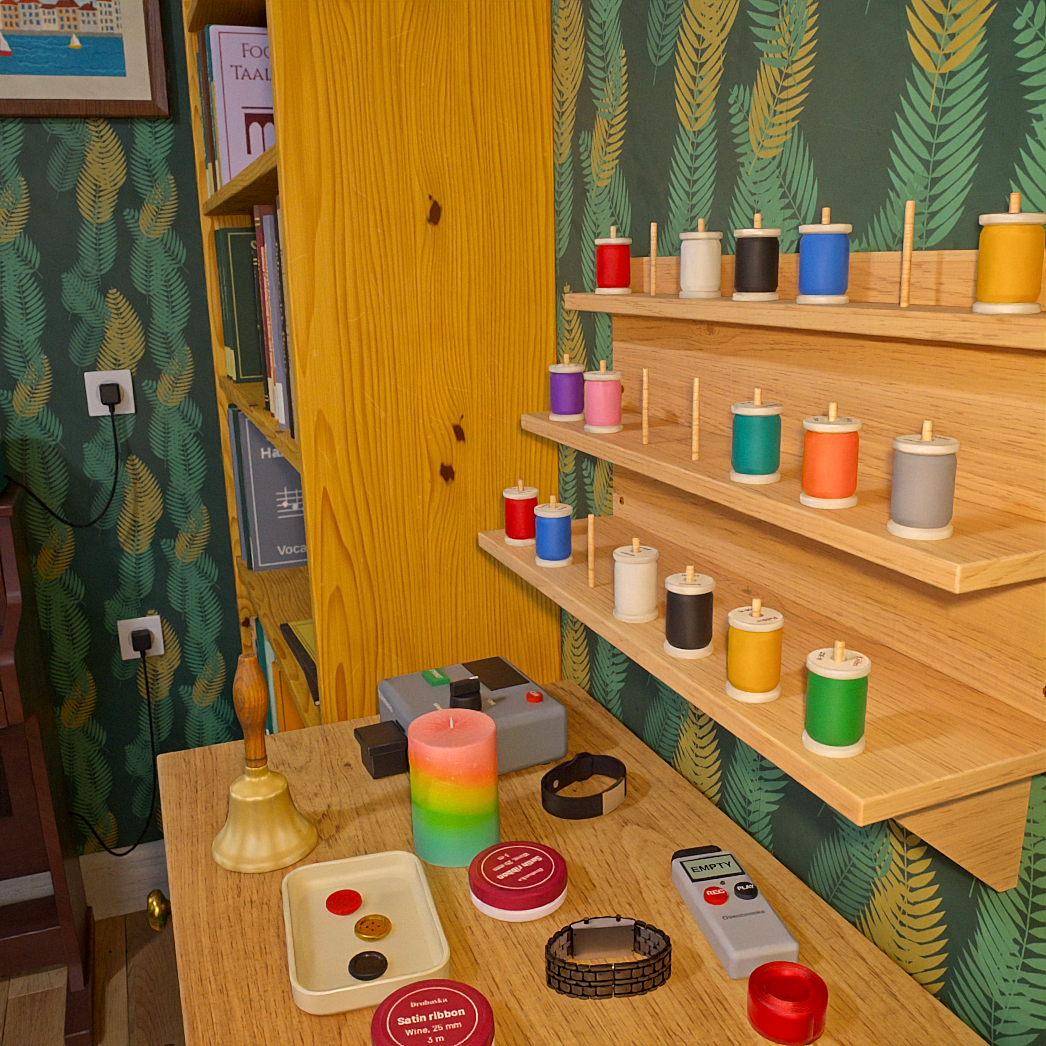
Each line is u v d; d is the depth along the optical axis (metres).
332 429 0.992
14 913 1.957
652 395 0.860
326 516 1.009
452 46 0.949
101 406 1.884
